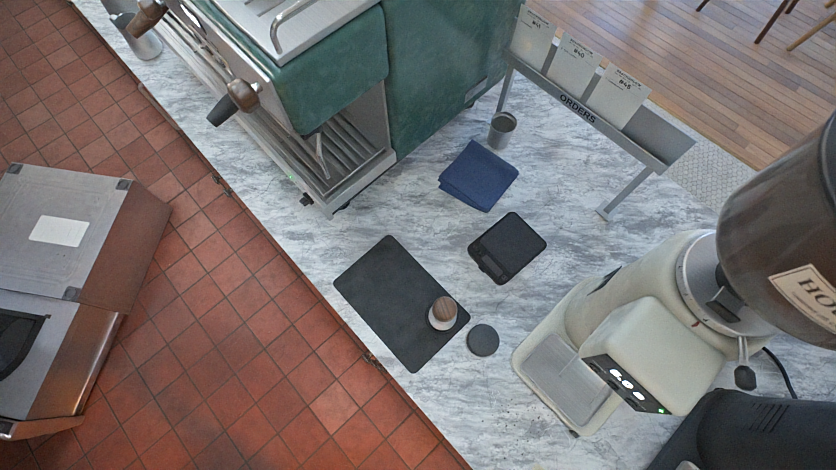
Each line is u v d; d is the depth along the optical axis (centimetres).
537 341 74.9
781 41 223.1
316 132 63.4
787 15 230.3
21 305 151.9
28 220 161.0
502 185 88.3
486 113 98.0
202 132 98.3
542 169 91.7
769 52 220.5
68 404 153.1
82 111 218.8
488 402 73.8
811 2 233.4
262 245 186.3
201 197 196.7
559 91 72.2
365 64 54.4
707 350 45.5
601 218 86.8
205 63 94.5
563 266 83.0
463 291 81.7
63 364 148.3
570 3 239.0
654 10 234.9
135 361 168.3
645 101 210.7
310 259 85.2
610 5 237.4
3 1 253.4
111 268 162.1
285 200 90.6
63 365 148.4
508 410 73.2
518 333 78.3
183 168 203.3
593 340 51.6
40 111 219.6
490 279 82.5
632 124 66.2
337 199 77.0
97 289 156.9
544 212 87.7
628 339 46.2
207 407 160.7
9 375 142.7
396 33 54.4
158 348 170.0
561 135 95.0
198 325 173.1
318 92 51.9
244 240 187.5
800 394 72.8
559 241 85.1
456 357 76.9
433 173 92.1
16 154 209.3
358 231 87.3
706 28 228.4
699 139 201.0
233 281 180.2
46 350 145.5
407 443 153.9
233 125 98.8
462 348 77.5
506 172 88.9
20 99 223.1
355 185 78.1
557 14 235.9
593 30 230.4
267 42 46.1
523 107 98.4
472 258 83.6
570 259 83.6
